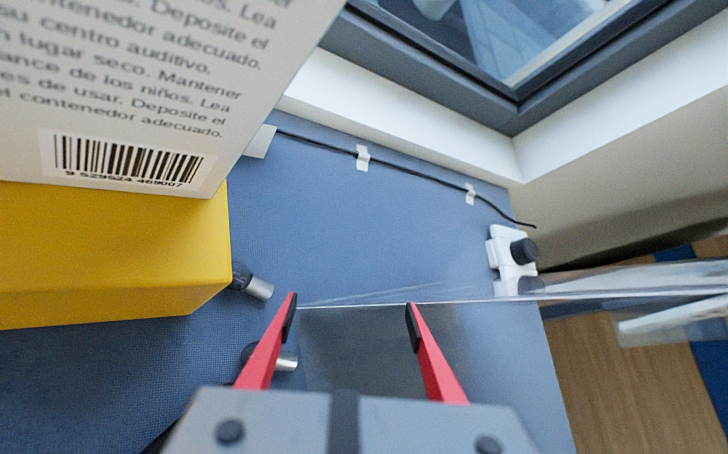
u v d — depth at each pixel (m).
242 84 0.138
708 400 0.842
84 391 0.234
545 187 0.664
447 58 0.516
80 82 0.124
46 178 0.172
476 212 0.562
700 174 0.671
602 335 1.034
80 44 0.111
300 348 0.326
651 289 0.140
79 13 0.102
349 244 0.399
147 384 0.254
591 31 0.536
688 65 0.478
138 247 0.190
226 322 0.298
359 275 0.392
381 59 0.480
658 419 0.908
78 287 0.171
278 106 0.412
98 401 0.236
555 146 0.607
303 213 0.379
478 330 0.469
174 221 0.205
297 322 0.333
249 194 0.351
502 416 0.096
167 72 0.127
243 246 0.329
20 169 0.162
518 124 0.636
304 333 0.333
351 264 0.391
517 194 0.681
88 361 0.241
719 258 0.246
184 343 0.276
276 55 0.128
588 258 1.166
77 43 0.111
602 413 1.005
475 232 0.542
